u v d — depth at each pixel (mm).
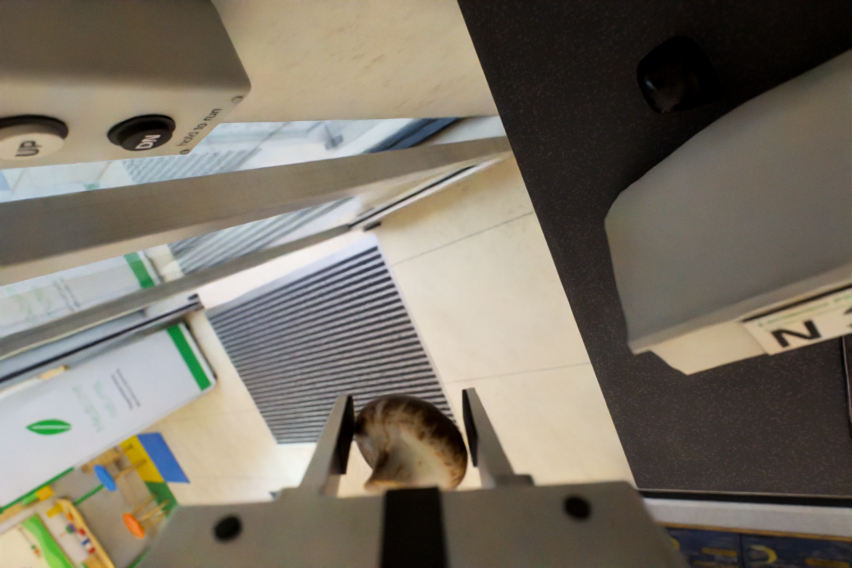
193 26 196
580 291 286
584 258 277
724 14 201
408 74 433
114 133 195
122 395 2079
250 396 2376
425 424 156
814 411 245
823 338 147
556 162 263
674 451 297
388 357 1703
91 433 1952
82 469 4003
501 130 1152
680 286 143
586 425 1373
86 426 1943
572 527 94
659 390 285
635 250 162
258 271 1915
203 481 3232
